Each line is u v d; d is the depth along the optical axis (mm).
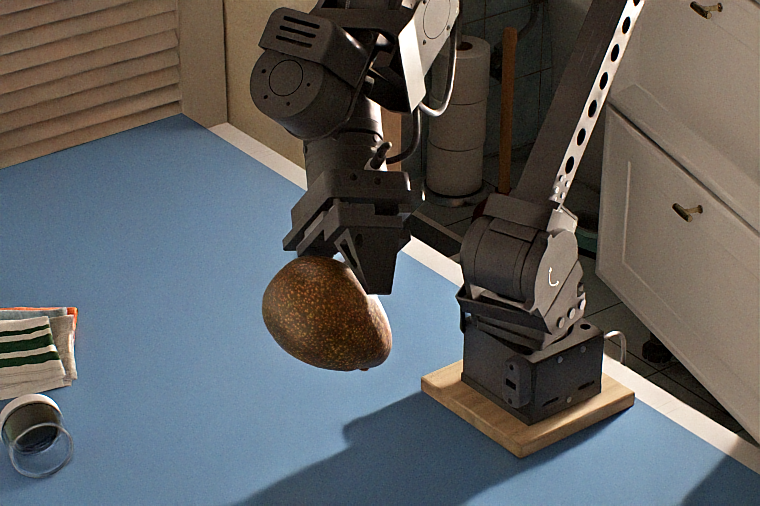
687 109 2735
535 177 1665
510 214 1645
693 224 2780
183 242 2030
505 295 1663
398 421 1741
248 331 1875
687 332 2851
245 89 2585
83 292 1939
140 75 2532
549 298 1653
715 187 2686
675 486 1657
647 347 3187
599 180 3682
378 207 1311
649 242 2924
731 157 2641
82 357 1833
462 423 1739
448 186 3647
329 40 1280
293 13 1298
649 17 2795
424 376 1778
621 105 2918
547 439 1702
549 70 3860
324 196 1291
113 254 2007
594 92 1672
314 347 1283
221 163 2192
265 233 2048
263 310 1300
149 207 2099
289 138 2527
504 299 1701
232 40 2574
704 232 2752
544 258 1621
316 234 1304
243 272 1976
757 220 2596
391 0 1341
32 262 1992
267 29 1303
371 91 1356
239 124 2627
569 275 1673
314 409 1758
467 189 3654
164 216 2081
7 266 1985
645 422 1741
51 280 1960
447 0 1362
